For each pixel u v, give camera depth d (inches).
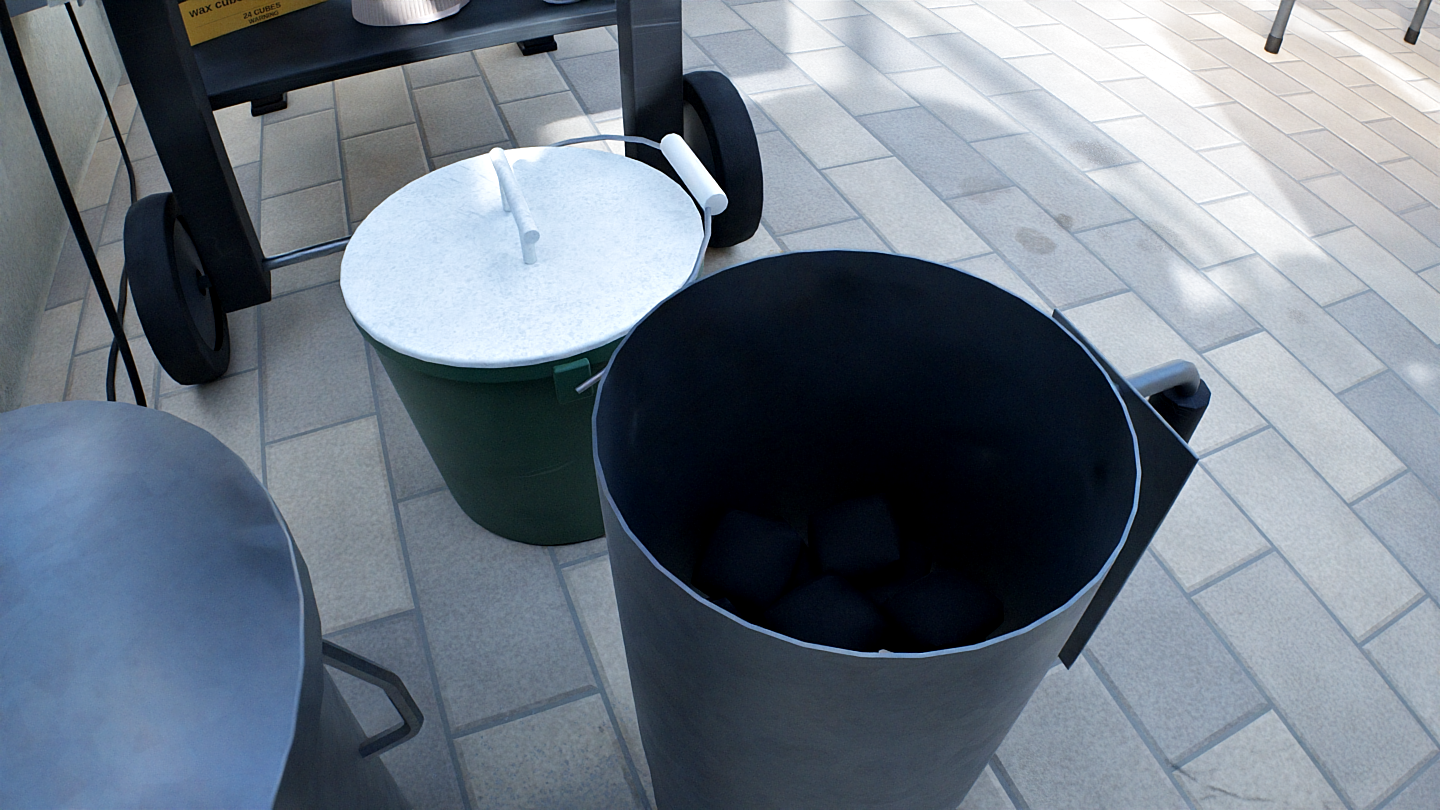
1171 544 24.88
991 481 16.58
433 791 19.47
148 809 7.91
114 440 11.67
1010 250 34.88
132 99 45.13
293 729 9.04
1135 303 32.79
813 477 18.93
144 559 9.98
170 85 22.05
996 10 53.73
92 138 40.98
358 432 27.36
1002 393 15.29
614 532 11.36
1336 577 23.92
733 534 17.50
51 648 8.67
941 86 45.16
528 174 23.12
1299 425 28.39
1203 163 40.94
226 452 11.85
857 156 39.61
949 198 37.40
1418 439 27.99
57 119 36.22
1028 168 39.51
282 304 31.79
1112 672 21.98
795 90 44.16
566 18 27.63
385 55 25.97
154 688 8.80
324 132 41.17
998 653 9.93
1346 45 55.74
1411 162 43.27
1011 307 14.18
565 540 24.36
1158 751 20.36
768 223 35.66
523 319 18.99
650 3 26.64
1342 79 50.85
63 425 11.91
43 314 31.39
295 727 9.08
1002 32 51.07
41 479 10.73
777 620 16.28
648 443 15.20
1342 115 46.73
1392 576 23.87
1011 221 36.35
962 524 17.93
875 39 49.25
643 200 22.27
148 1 20.25
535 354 18.26
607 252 20.68
